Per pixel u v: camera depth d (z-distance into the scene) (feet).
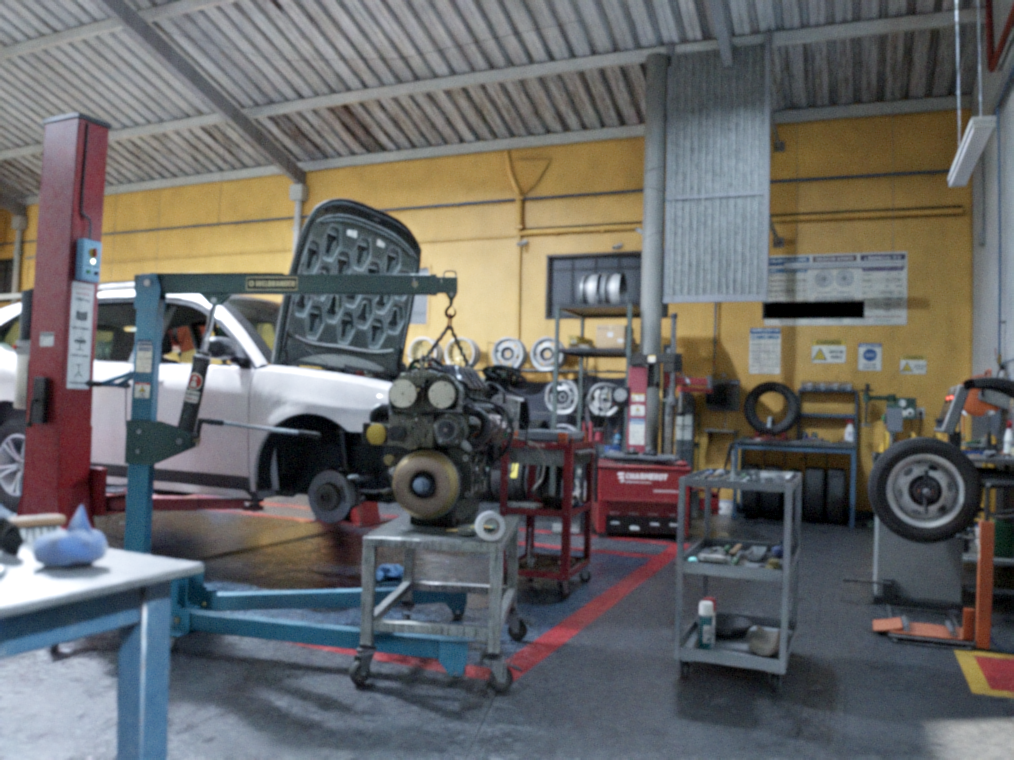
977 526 19.347
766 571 10.511
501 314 34.464
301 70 31.998
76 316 15.197
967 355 27.425
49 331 15.130
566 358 32.465
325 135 36.278
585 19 27.137
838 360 29.085
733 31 26.865
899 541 15.738
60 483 14.929
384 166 37.128
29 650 3.010
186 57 32.149
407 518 12.265
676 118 27.243
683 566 10.941
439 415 11.490
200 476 16.795
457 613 13.821
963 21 23.989
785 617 10.383
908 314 28.233
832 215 29.166
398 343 20.891
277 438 16.356
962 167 16.005
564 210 33.548
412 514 11.143
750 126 26.256
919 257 28.164
